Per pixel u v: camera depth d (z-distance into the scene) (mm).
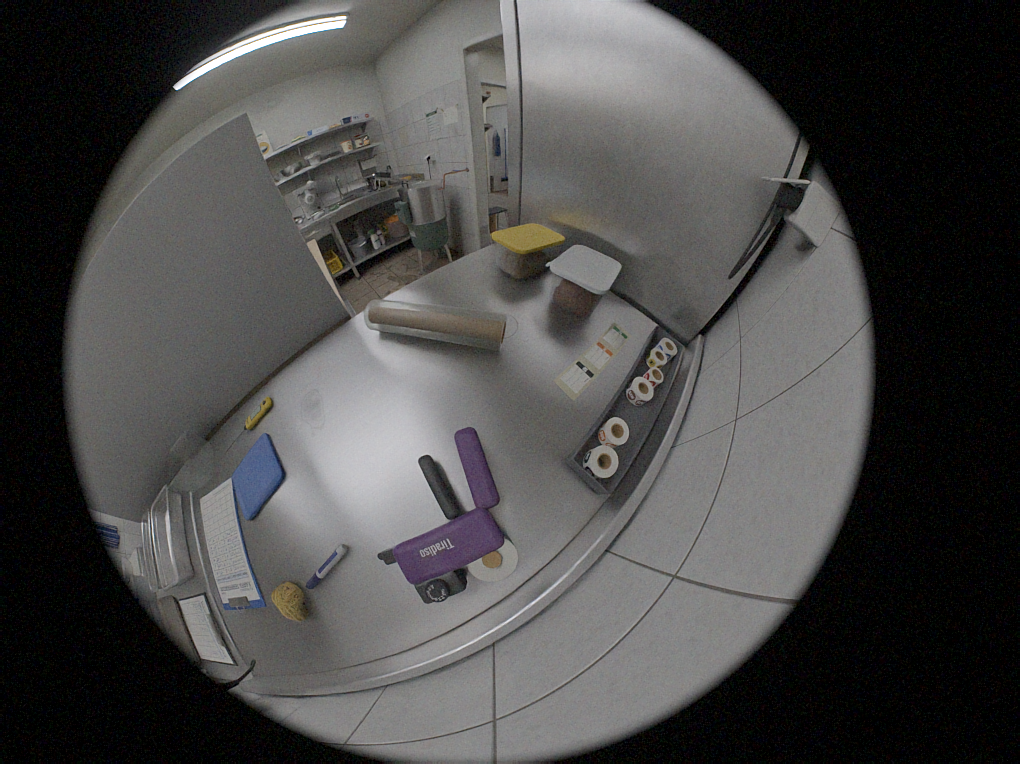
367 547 238
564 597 152
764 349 115
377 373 414
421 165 1700
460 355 421
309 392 402
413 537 238
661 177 221
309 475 303
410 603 188
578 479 276
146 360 155
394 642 142
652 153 198
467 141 1137
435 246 1830
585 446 300
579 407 340
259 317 395
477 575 191
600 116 210
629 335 414
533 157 408
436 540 216
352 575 208
